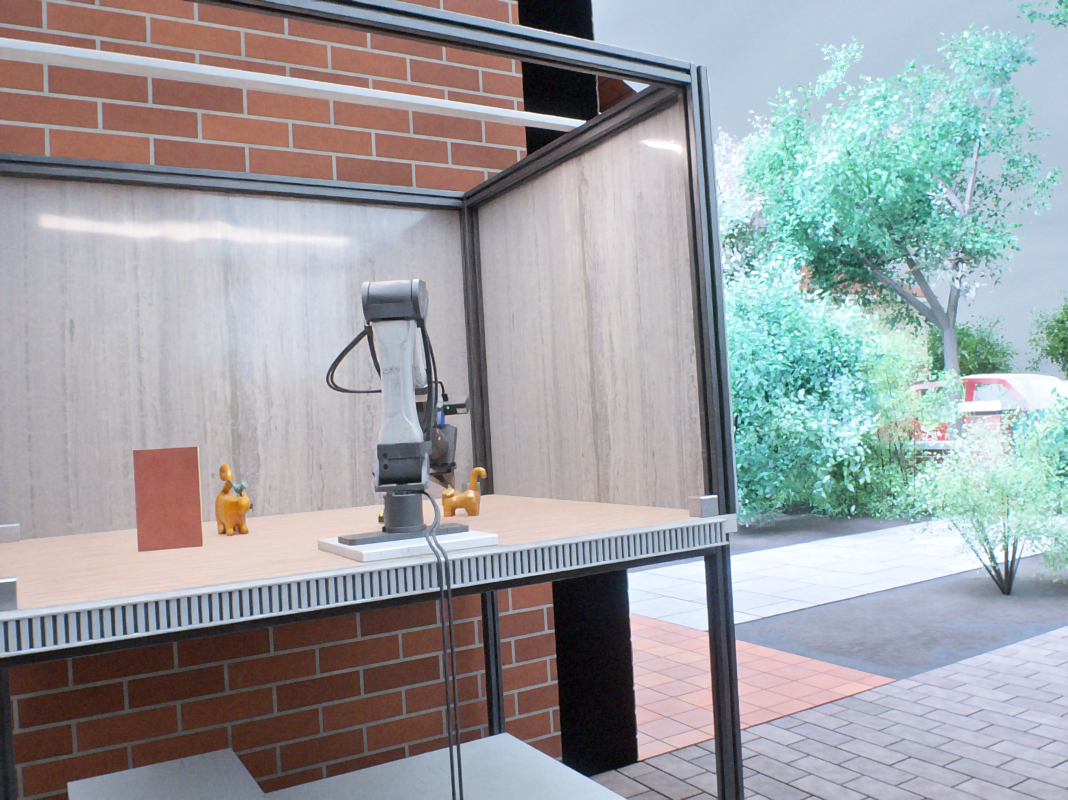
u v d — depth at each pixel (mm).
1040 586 4800
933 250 11529
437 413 1612
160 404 2004
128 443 1965
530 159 2086
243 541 1595
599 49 1487
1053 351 45746
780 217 10127
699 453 1670
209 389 2062
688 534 1493
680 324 1703
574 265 2013
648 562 1494
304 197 2196
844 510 8337
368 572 1199
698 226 1589
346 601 1187
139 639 1083
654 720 3057
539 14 2662
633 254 1822
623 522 1553
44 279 1894
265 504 2115
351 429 2235
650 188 1766
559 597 2589
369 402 2264
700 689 3370
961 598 4542
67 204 1925
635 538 1435
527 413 2221
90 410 1928
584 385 1996
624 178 1839
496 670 2368
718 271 1598
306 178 2169
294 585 1147
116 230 1975
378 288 1387
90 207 1949
